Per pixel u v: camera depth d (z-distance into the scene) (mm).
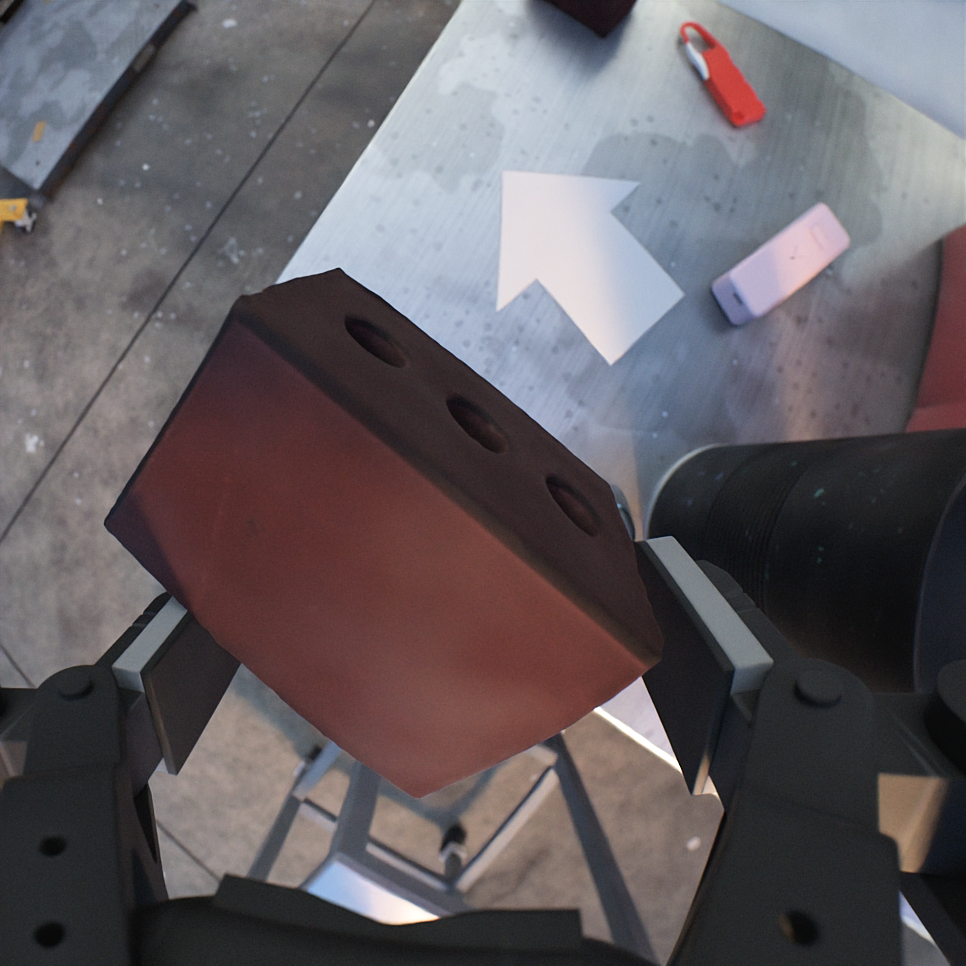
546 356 279
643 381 252
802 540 106
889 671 59
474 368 295
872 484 86
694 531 177
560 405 269
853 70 235
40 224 1653
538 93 317
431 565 60
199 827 983
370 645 65
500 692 56
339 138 1319
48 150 1610
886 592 66
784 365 214
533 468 74
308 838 889
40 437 1445
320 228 357
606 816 669
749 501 145
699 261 251
